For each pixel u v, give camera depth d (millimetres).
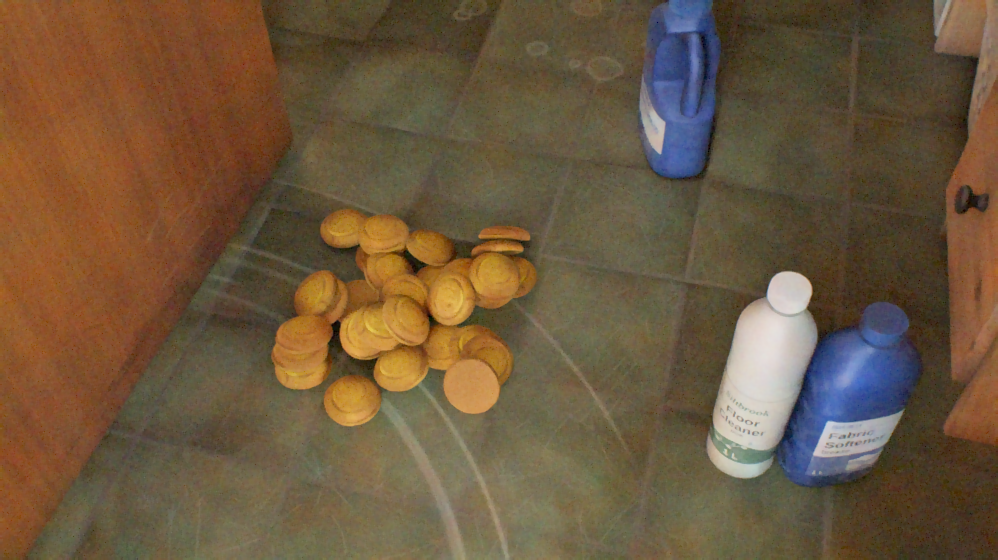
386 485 1143
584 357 1253
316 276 1282
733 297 1310
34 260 997
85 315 1098
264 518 1120
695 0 1281
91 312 1108
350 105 1583
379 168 1487
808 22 1696
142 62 1101
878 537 1087
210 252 1339
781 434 1080
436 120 1555
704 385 1221
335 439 1184
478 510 1119
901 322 945
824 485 1120
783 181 1448
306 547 1096
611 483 1137
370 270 1296
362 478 1149
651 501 1121
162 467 1165
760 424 1044
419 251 1328
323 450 1175
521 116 1556
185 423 1203
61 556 1096
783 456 1125
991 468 1139
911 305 1294
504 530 1103
